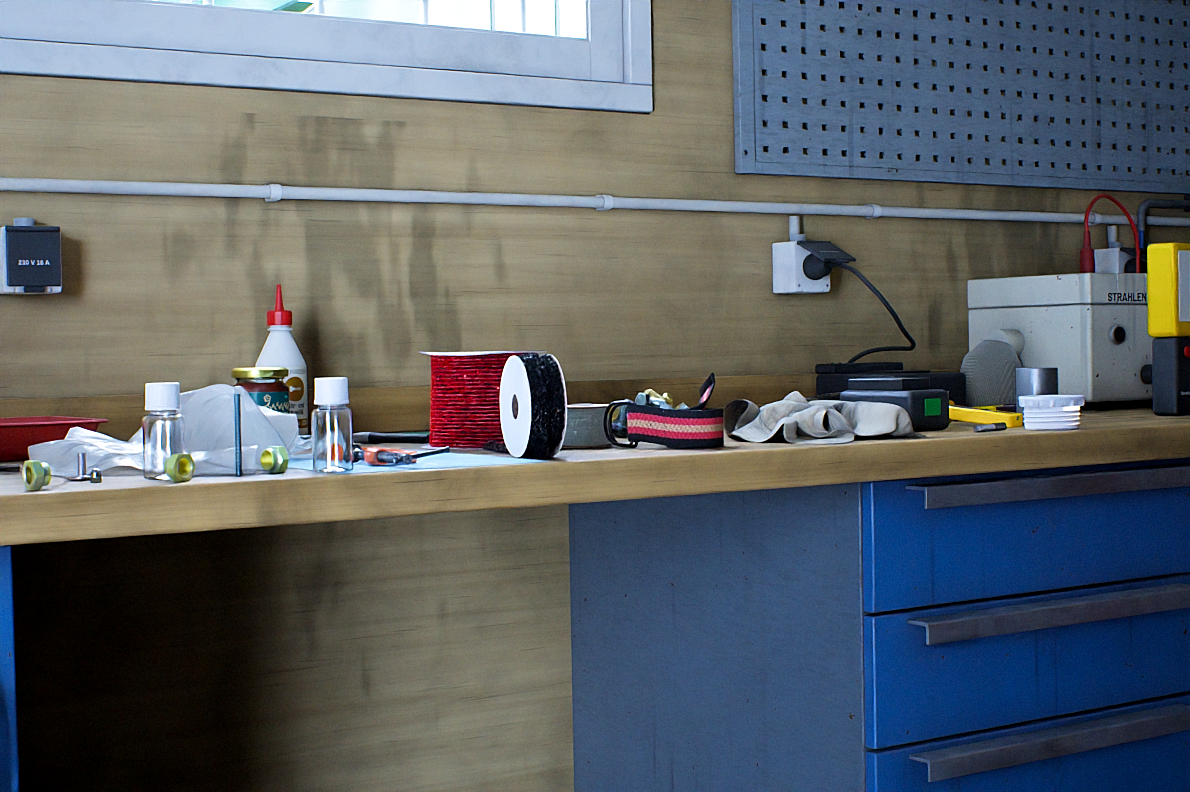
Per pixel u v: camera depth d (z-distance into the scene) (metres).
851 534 1.951
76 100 2.120
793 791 2.051
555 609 2.484
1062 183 2.988
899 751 1.949
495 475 1.618
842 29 2.751
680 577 2.231
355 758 2.323
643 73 2.538
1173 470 2.134
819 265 2.618
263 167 2.247
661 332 2.575
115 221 2.147
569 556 2.458
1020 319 2.677
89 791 2.136
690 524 2.210
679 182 2.589
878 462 1.862
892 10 2.782
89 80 2.128
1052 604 2.041
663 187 2.574
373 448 1.638
